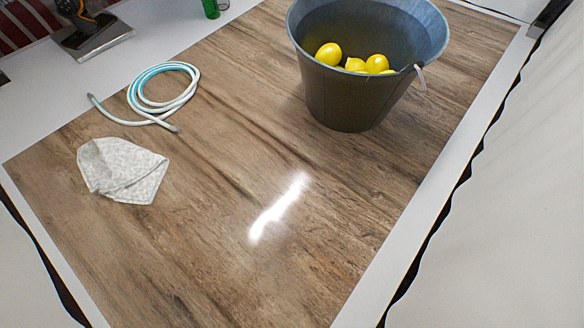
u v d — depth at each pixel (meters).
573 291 0.161
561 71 0.456
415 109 0.702
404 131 0.665
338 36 0.691
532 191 0.288
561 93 0.401
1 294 0.389
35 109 0.727
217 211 0.562
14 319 0.370
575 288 0.161
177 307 0.469
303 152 0.637
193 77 0.752
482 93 0.730
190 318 0.460
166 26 0.924
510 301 0.203
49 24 1.355
